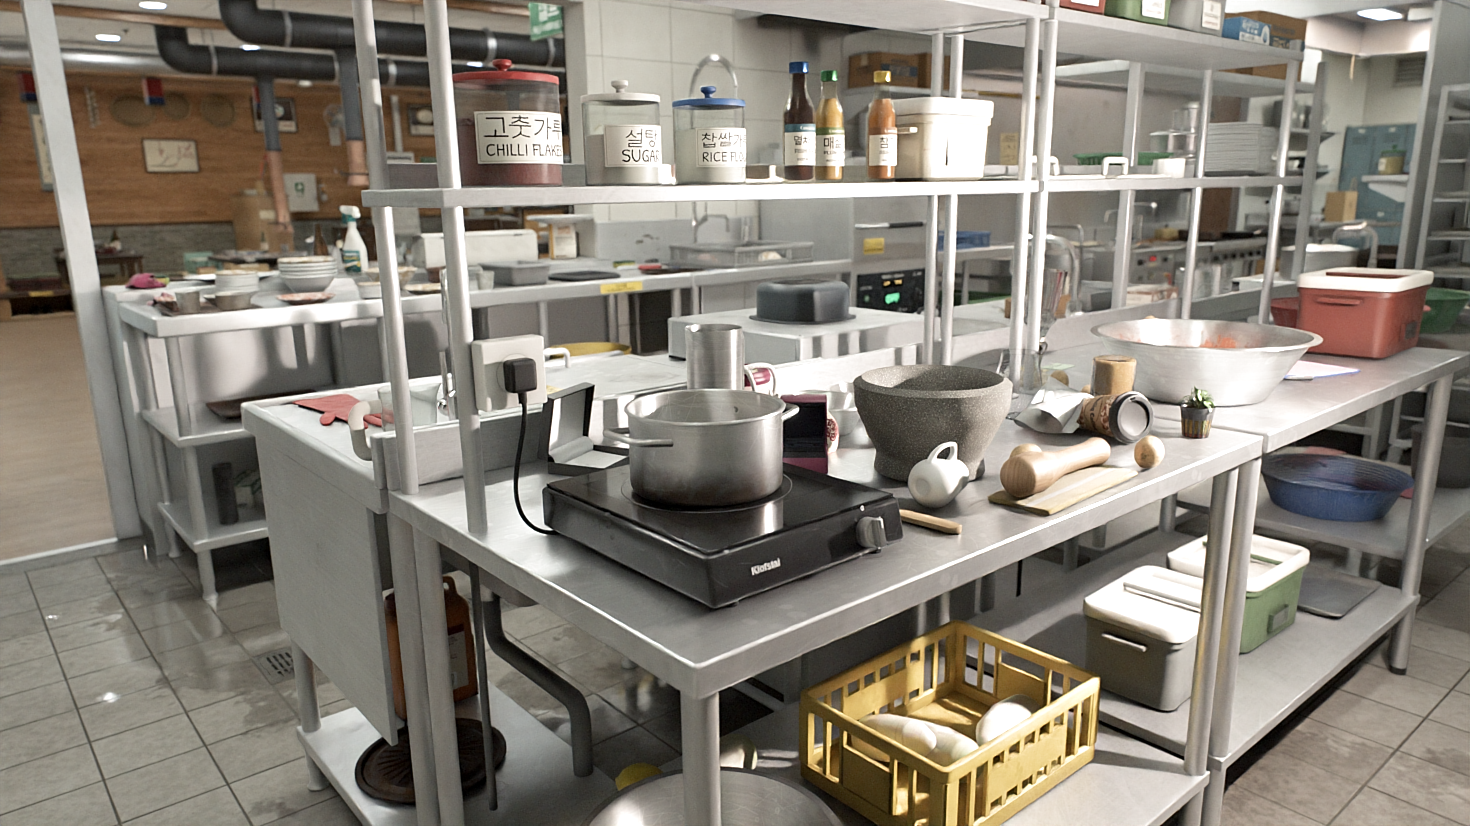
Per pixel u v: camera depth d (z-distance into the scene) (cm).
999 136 655.4
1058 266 657.8
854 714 183.6
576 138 465.4
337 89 1342.0
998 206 667.9
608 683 256.6
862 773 163.6
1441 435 239.4
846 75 556.2
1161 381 183.9
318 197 1389.8
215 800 210.0
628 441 106.4
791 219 505.4
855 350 225.3
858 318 243.0
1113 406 156.1
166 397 347.4
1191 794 172.9
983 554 113.6
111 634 290.7
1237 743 185.7
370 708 161.9
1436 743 223.9
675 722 237.3
